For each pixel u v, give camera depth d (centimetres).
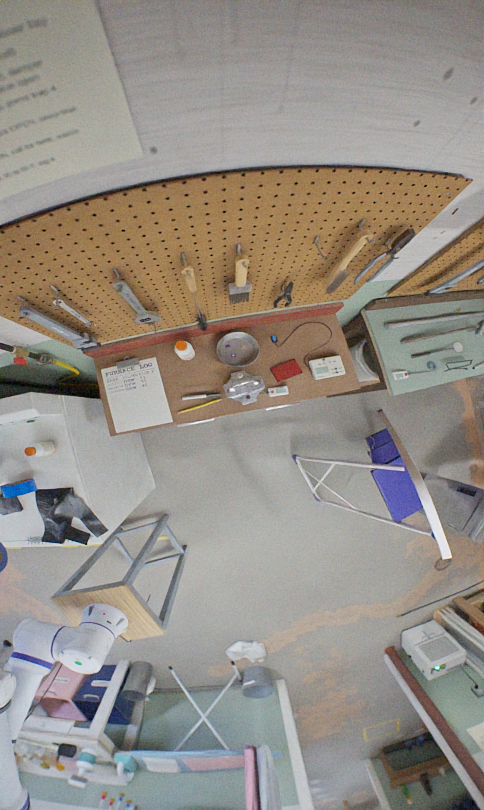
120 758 75.7
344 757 145.7
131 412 101.5
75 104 15.6
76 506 91.6
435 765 104.0
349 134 24.2
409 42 10.9
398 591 173.6
